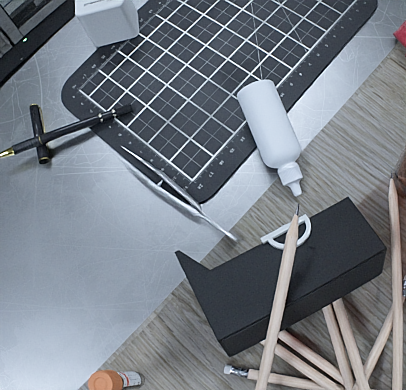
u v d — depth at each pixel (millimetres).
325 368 321
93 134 421
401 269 328
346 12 421
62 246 392
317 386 321
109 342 362
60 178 413
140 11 455
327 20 420
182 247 377
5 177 422
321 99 399
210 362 345
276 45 419
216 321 301
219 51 426
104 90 431
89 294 376
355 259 303
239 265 319
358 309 341
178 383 343
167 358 350
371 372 305
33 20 1405
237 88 411
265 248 322
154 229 385
